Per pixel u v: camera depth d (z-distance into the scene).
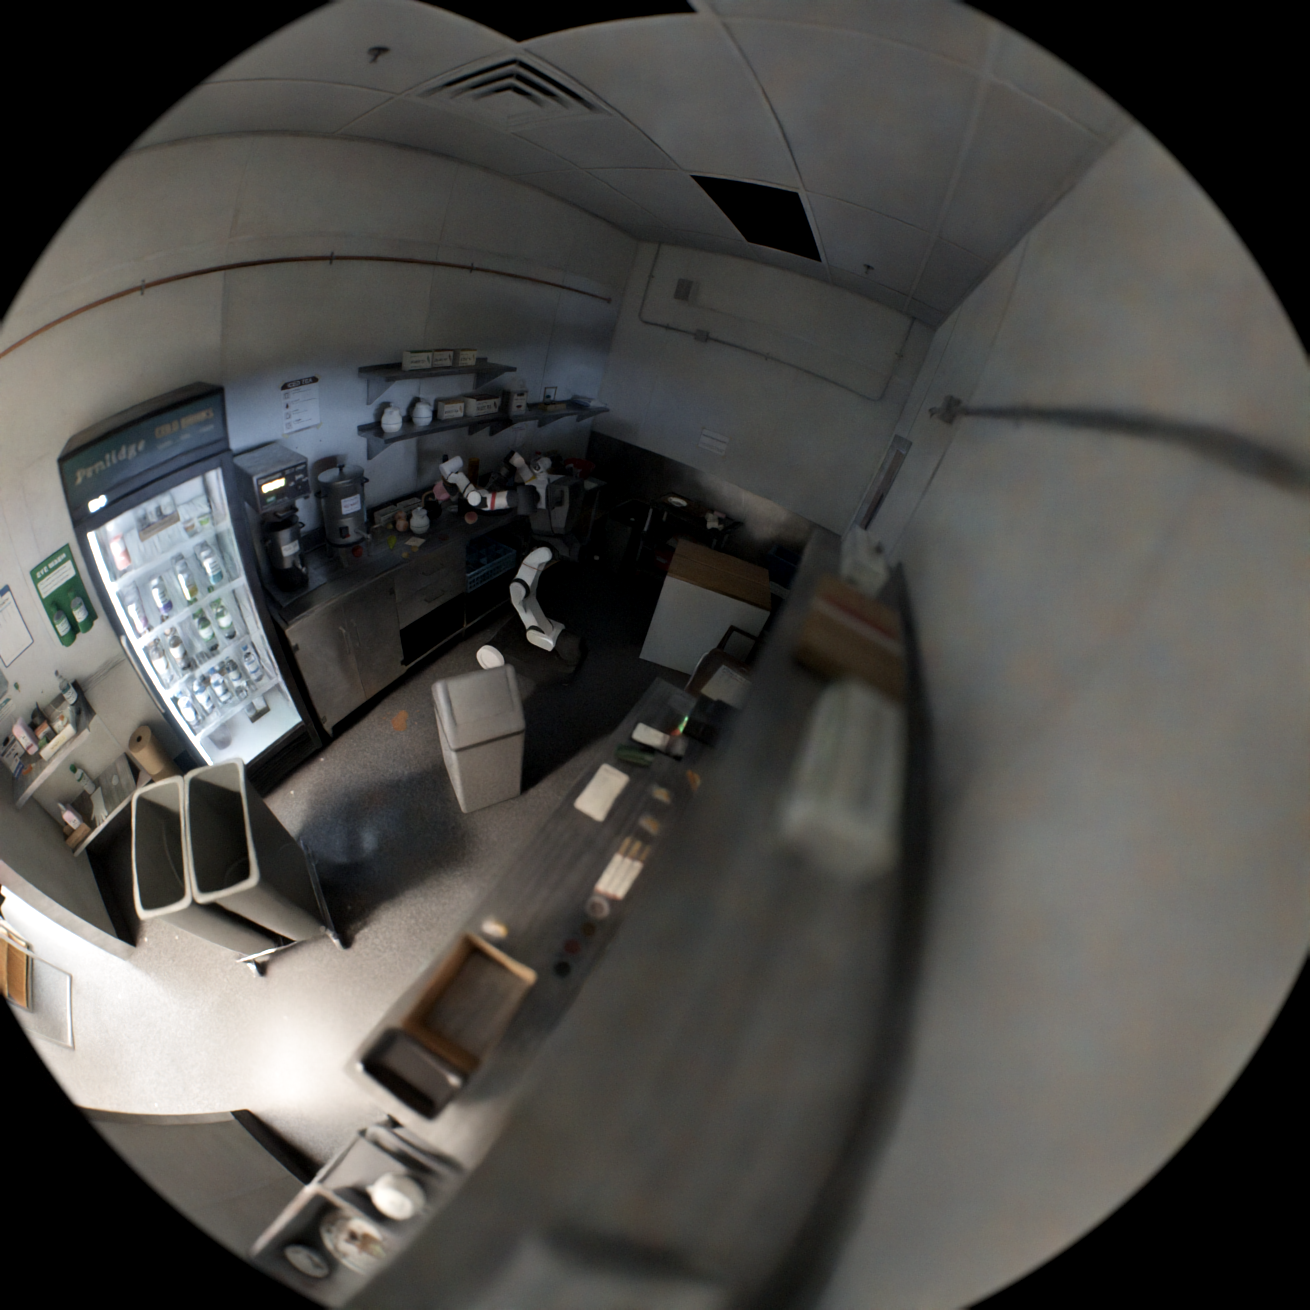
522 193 1.579
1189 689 0.137
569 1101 0.195
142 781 1.199
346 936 1.385
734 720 0.530
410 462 2.328
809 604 0.826
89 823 0.716
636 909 0.329
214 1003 0.812
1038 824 0.262
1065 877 0.199
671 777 1.566
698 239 2.326
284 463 1.246
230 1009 0.843
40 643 0.495
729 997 0.282
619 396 3.675
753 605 2.875
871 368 2.615
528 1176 0.138
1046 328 0.466
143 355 0.552
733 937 0.325
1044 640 0.365
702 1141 0.182
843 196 0.983
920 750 0.552
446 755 1.963
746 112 0.589
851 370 2.699
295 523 1.466
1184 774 0.122
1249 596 0.081
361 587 1.817
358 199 0.909
